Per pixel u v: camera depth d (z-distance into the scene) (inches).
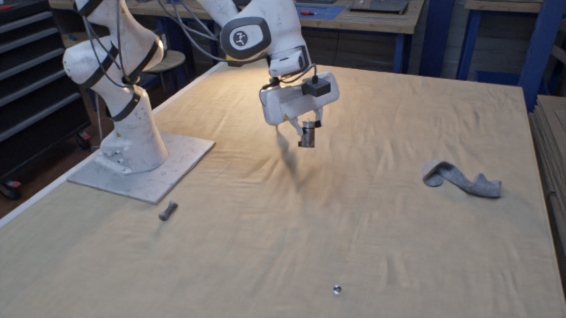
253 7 33.78
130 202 43.63
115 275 35.39
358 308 31.74
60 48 92.16
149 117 46.00
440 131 53.44
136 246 38.19
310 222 40.00
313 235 38.51
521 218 39.36
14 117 84.81
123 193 44.25
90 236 39.54
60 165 100.23
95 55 38.61
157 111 61.65
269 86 34.85
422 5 93.76
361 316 31.15
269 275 34.76
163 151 49.16
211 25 126.91
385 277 34.12
